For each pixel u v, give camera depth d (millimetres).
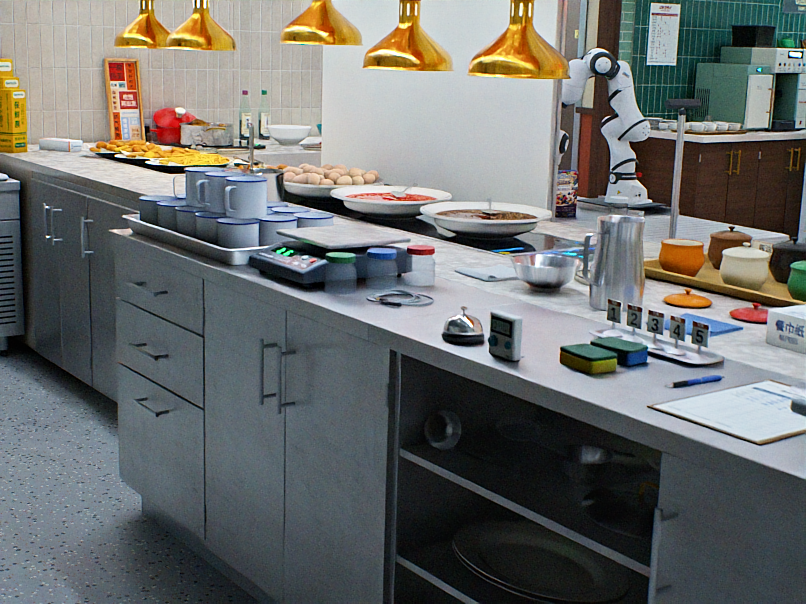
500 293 2897
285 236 3057
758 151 8468
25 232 5523
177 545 3621
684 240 3203
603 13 8424
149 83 6463
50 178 5199
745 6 9093
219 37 5044
